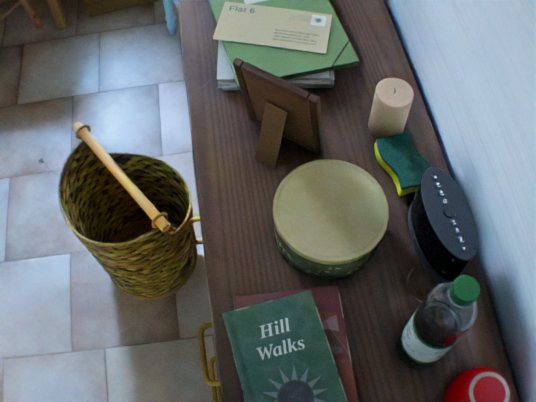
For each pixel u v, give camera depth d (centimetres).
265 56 113.0
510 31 78.2
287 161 106.2
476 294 67.4
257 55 113.1
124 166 171.9
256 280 95.2
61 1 251.1
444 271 90.7
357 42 120.6
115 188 178.0
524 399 86.7
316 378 82.7
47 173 206.6
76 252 191.7
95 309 182.0
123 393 169.2
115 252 146.8
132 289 177.6
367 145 107.9
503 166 86.9
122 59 232.9
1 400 166.9
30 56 234.8
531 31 72.6
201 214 101.0
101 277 187.3
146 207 141.6
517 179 82.9
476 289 67.7
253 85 95.6
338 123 110.3
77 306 182.4
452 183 91.6
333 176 95.9
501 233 90.4
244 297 90.8
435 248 89.5
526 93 76.8
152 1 248.6
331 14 118.8
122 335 178.0
